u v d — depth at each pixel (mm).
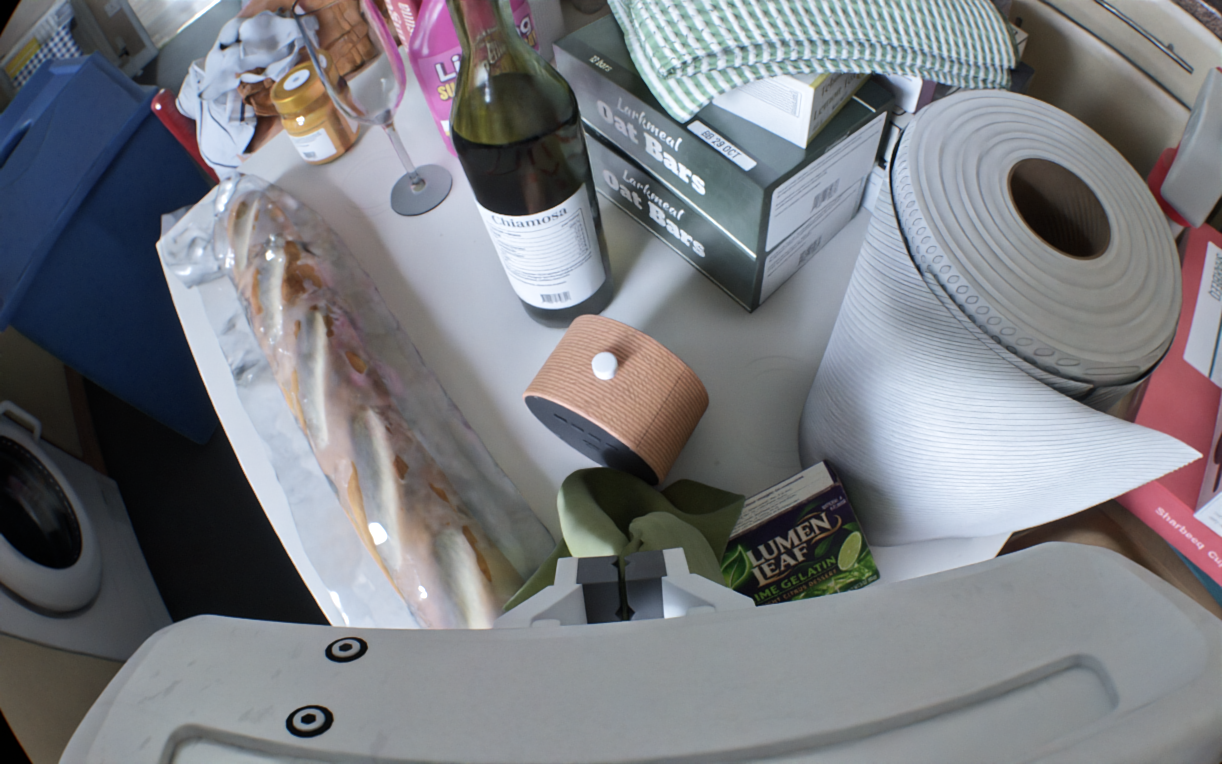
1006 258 168
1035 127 191
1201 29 432
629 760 72
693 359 428
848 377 267
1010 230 172
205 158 626
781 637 96
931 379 201
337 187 538
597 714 81
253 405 447
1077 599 85
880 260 209
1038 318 159
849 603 102
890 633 91
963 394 191
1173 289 157
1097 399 163
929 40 283
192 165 971
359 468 358
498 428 420
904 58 290
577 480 341
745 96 327
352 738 74
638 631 102
